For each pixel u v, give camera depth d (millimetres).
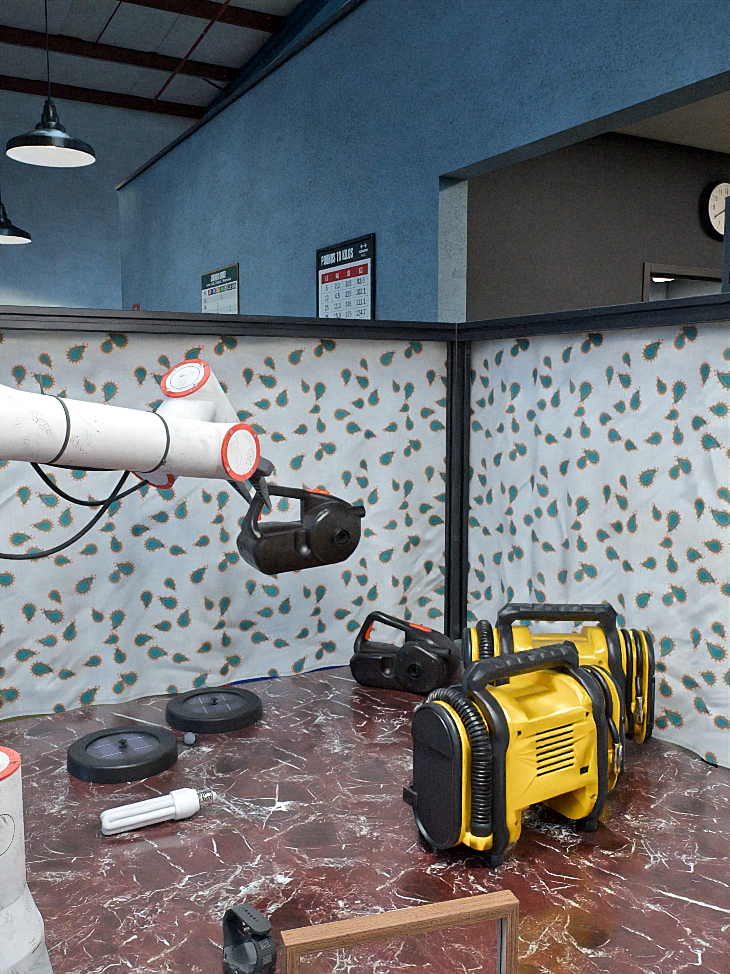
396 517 2011
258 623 1890
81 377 1669
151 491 1751
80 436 994
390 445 1985
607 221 3953
